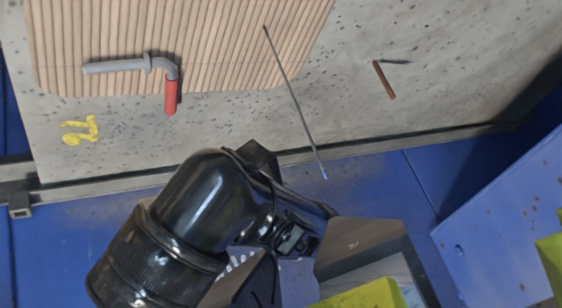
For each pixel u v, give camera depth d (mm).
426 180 667
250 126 535
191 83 435
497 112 714
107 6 337
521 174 470
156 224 112
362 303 98
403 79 551
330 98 537
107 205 535
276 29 409
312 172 627
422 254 599
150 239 112
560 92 860
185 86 436
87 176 520
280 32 414
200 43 396
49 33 341
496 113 716
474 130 714
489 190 510
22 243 489
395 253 119
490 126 721
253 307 140
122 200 542
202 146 540
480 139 740
